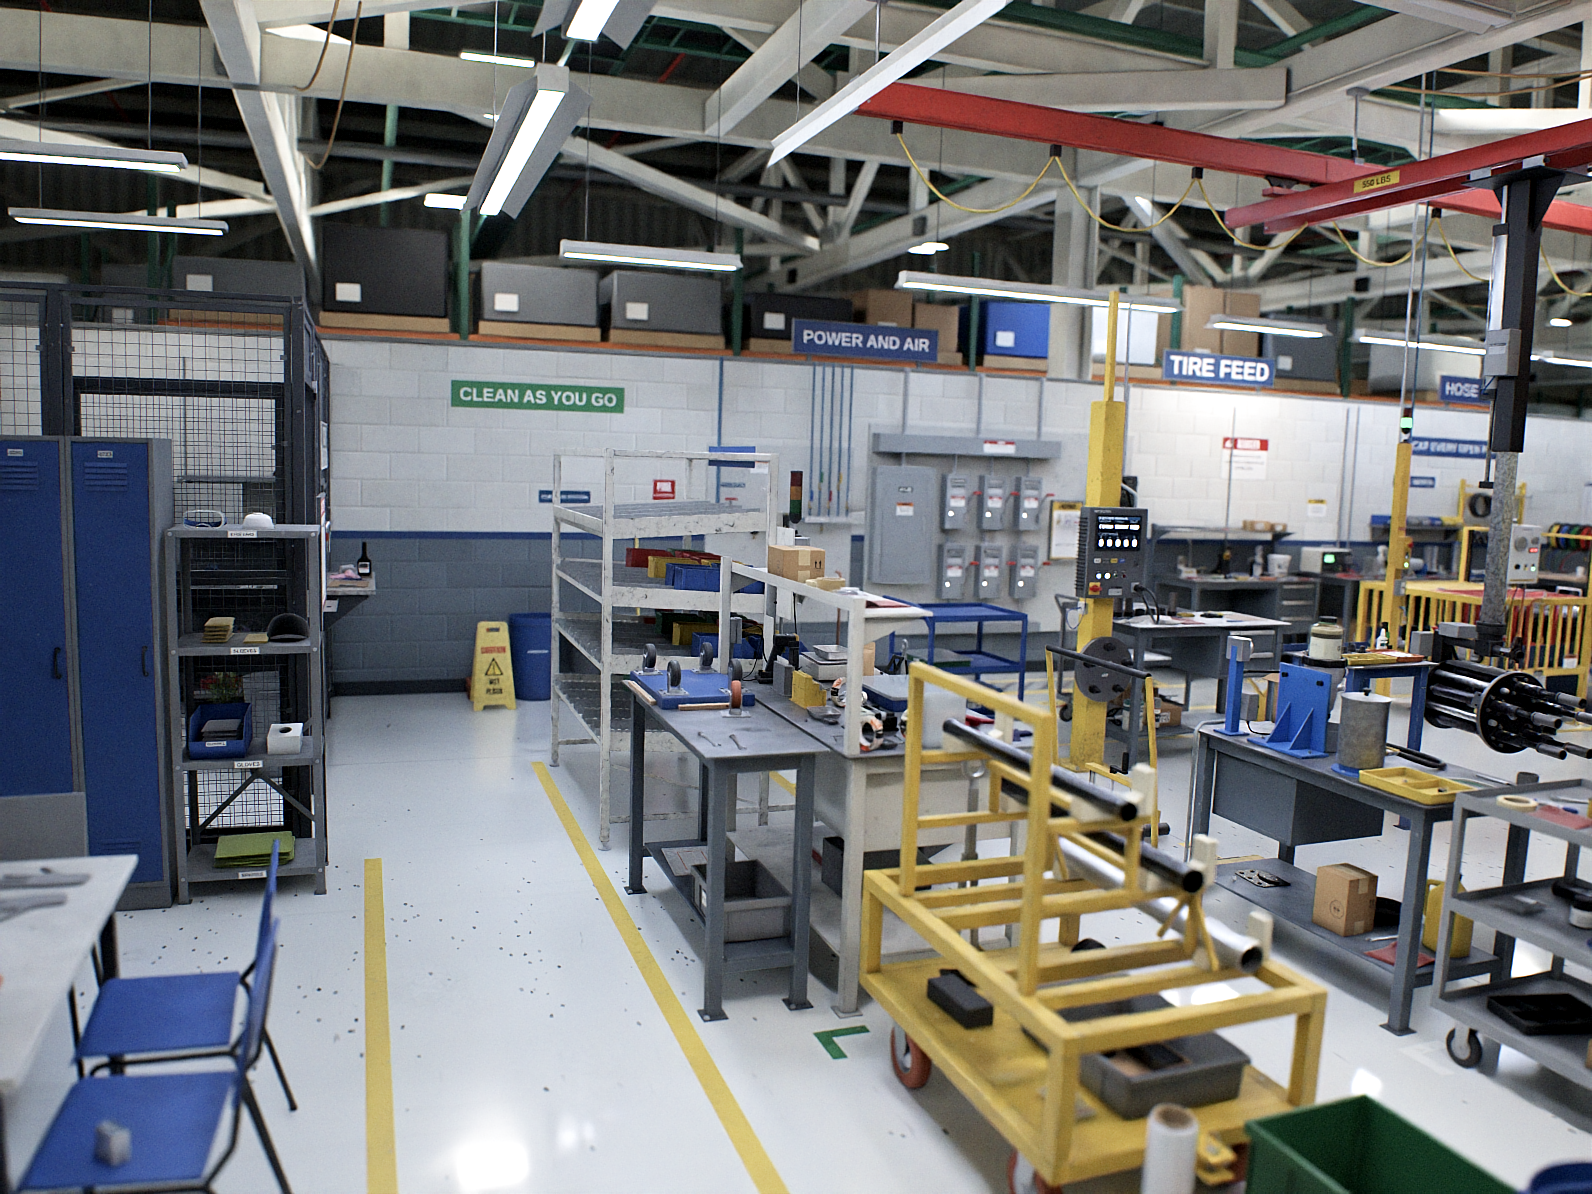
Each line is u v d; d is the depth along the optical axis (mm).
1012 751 3094
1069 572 10571
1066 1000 2757
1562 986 3784
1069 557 10524
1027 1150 2658
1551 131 5609
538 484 8897
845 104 5127
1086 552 6870
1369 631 9545
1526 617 9333
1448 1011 3591
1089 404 10452
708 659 4816
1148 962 3006
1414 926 3778
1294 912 4363
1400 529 7839
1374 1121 2615
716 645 5581
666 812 5557
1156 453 10760
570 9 3509
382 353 8400
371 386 8403
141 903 4505
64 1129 2272
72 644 4296
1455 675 6364
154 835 4474
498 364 8687
